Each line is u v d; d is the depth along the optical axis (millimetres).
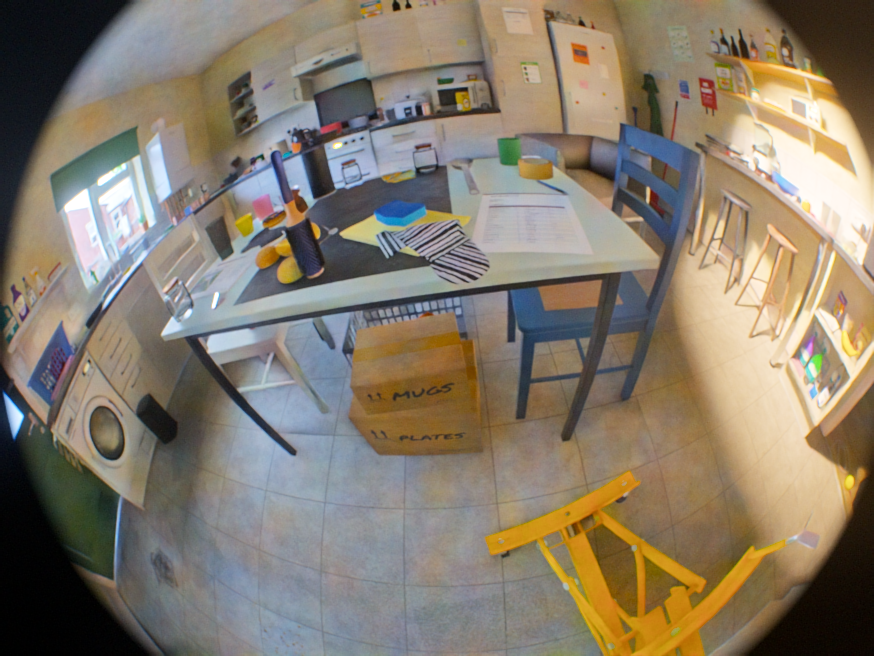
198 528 658
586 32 1179
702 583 145
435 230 537
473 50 1656
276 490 905
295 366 1018
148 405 899
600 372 911
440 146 2056
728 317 1163
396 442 940
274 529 762
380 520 824
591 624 297
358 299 475
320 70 1718
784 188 493
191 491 816
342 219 741
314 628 421
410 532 784
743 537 301
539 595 534
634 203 772
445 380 771
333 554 710
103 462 386
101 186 626
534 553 666
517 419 1065
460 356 780
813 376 395
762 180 614
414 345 832
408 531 788
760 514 313
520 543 615
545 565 621
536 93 1724
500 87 1711
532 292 872
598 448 901
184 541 557
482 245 515
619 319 742
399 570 671
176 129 1238
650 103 1671
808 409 375
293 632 375
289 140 2334
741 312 1154
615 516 685
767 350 879
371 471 976
